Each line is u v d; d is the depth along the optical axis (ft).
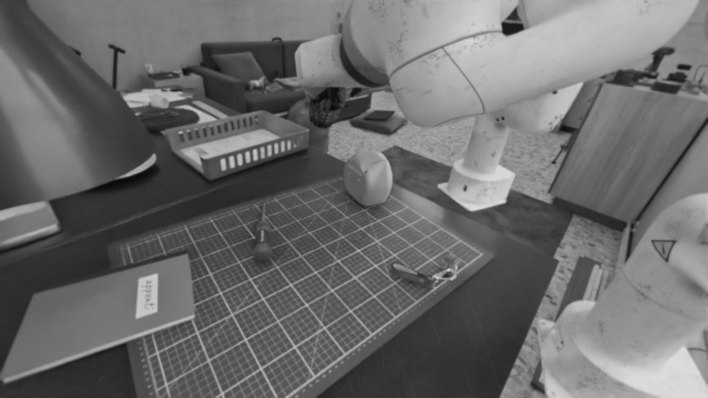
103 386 1.202
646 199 6.290
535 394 3.711
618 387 1.122
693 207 0.939
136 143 0.799
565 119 12.591
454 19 0.548
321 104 1.308
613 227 6.847
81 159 0.671
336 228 2.137
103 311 1.434
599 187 6.755
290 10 11.306
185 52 9.301
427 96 0.609
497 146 2.310
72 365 1.261
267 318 1.498
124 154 0.755
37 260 1.722
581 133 6.623
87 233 1.937
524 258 2.015
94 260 1.751
